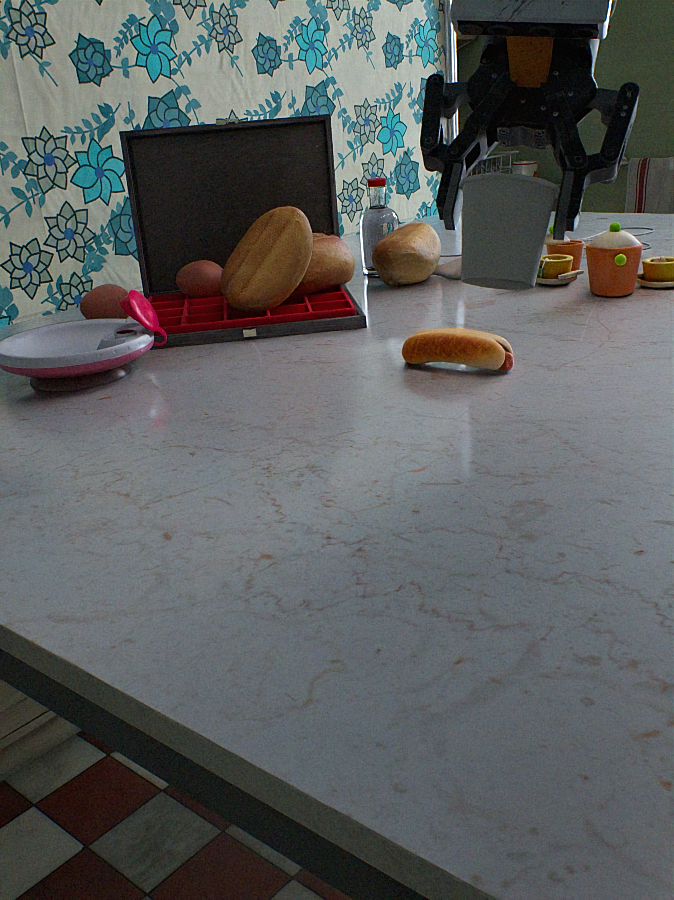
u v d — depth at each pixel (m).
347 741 0.428
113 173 1.458
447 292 1.341
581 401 0.848
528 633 0.500
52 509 0.708
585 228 1.800
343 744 0.426
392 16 1.919
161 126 1.514
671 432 0.759
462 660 0.481
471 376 0.947
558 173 3.090
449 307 1.249
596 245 1.213
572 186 0.560
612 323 1.103
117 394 0.984
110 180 1.456
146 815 1.652
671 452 0.719
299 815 0.407
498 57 0.596
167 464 0.779
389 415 0.853
